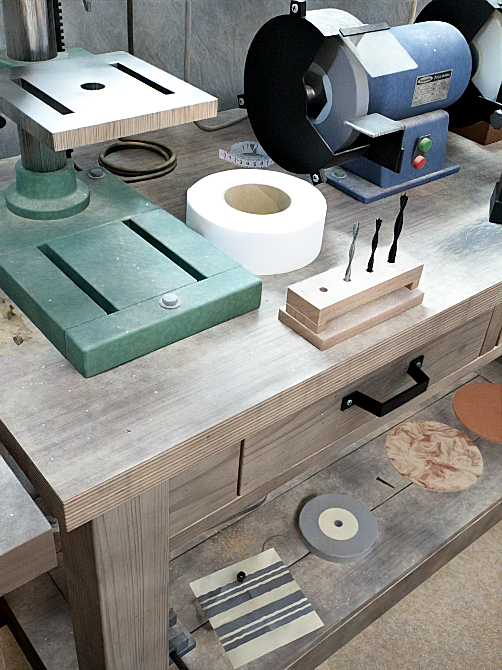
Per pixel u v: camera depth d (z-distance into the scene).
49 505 0.567
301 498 1.393
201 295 0.696
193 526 0.751
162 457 0.583
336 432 0.844
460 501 1.414
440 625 1.421
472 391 1.678
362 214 0.930
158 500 0.681
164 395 0.632
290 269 0.804
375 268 0.740
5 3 0.685
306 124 0.857
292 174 1.012
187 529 0.747
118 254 0.745
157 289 0.699
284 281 0.791
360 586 1.247
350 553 1.275
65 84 0.655
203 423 0.608
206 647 1.141
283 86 0.865
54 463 0.562
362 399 0.820
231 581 1.236
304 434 0.798
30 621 1.155
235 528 1.326
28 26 0.693
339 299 0.690
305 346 0.701
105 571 0.684
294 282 0.791
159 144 1.034
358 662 1.349
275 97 0.882
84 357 0.625
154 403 0.623
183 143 1.072
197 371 0.661
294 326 0.715
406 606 1.449
